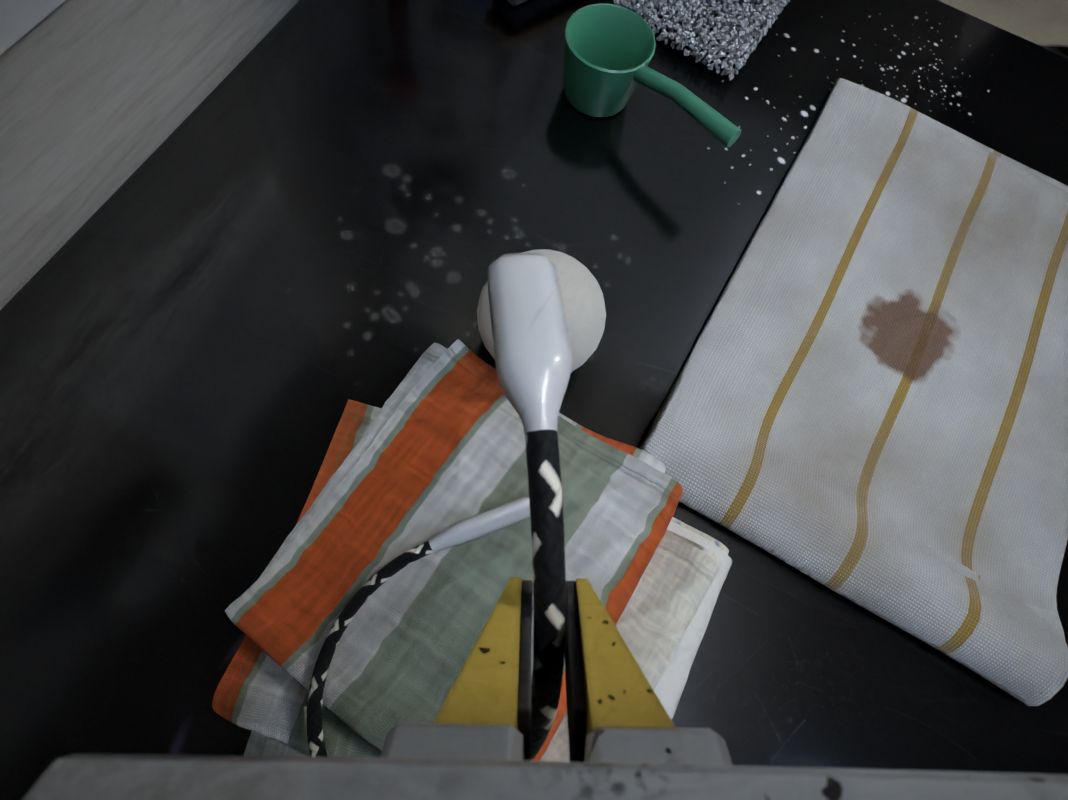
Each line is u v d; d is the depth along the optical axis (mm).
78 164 305
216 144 345
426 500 274
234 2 346
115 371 296
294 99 362
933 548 301
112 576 266
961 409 335
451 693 83
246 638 260
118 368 297
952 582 287
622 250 352
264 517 281
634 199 366
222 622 265
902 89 422
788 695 281
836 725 279
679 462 297
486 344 286
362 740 233
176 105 343
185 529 275
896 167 389
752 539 296
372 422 299
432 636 249
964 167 393
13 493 273
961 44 445
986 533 311
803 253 359
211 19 337
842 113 400
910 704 286
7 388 288
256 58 369
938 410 334
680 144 384
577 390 320
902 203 381
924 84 427
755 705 278
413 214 345
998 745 284
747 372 328
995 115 424
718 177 378
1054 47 532
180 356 302
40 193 294
